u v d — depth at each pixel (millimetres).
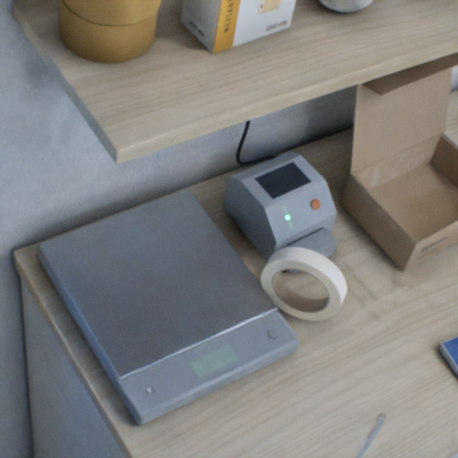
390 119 1324
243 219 1303
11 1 957
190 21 951
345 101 1462
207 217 1285
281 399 1153
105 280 1191
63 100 1111
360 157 1326
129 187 1313
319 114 1448
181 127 865
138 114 869
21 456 1738
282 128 1419
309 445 1116
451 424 1161
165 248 1239
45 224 1267
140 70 910
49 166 1185
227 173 1394
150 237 1248
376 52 983
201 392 1123
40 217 1250
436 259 1341
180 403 1112
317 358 1201
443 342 1226
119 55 905
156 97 887
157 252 1233
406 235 1278
